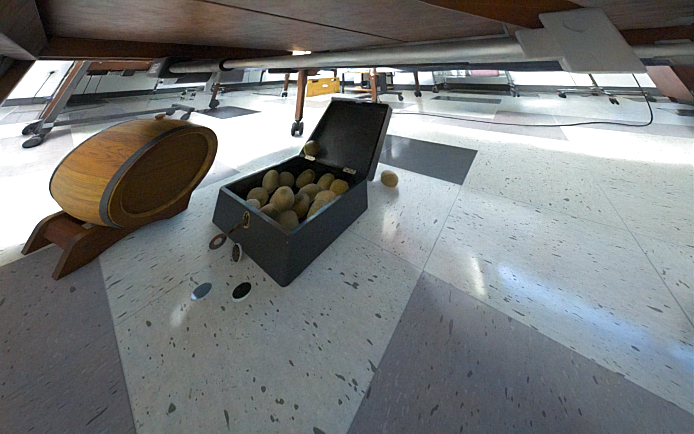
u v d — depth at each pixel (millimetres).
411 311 270
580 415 187
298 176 601
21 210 490
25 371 223
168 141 452
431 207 468
